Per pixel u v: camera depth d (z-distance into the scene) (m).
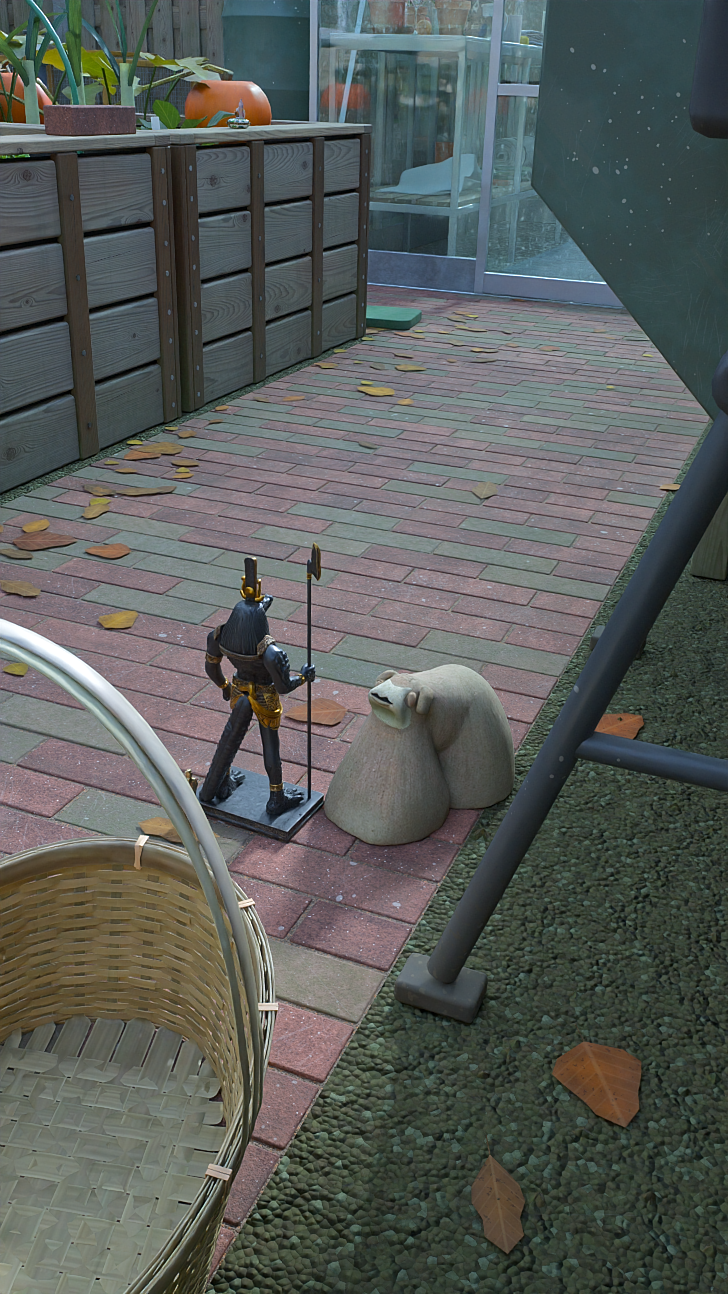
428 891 1.087
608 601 1.720
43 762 1.267
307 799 1.195
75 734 1.322
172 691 1.424
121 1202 0.773
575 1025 0.933
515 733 1.357
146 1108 0.845
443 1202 0.786
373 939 1.023
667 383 3.015
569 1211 0.783
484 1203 0.782
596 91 0.682
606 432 2.574
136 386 2.391
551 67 0.686
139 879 0.889
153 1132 0.826
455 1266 0.744
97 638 1.551
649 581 0.730
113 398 2.323
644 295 0.718
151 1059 0.887
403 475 2.236
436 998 0.933
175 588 1.711
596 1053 0.906
